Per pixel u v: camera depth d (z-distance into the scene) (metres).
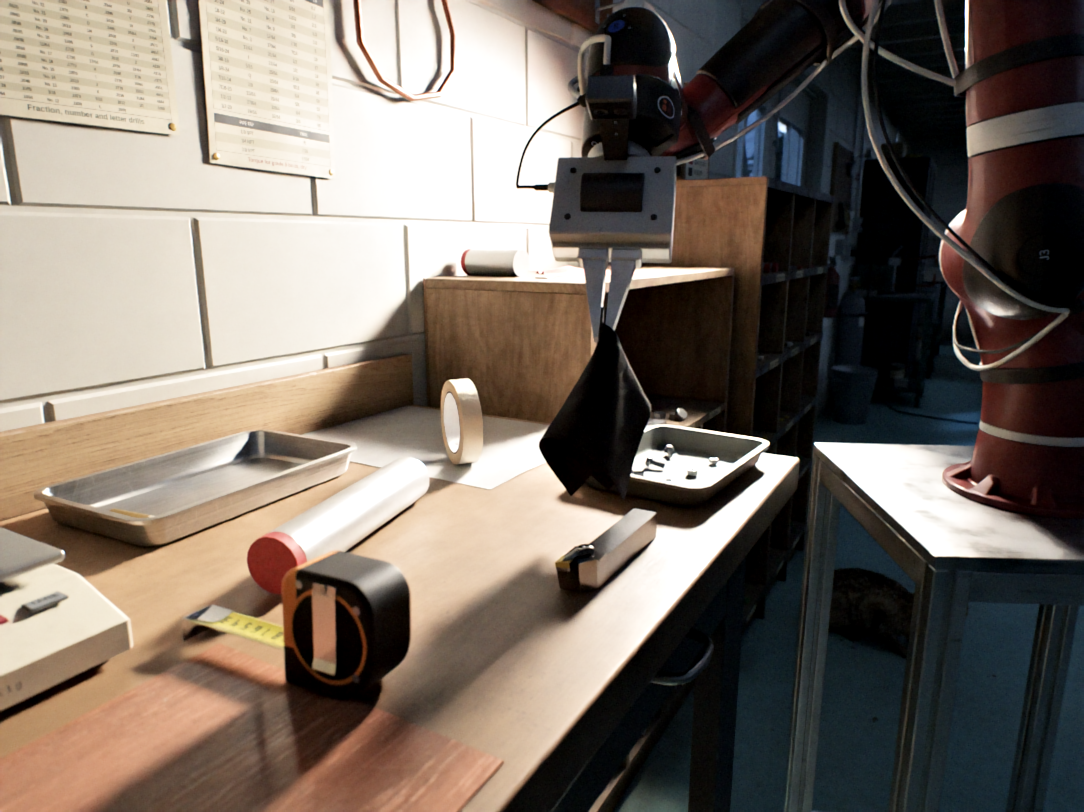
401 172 1.261
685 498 0.798
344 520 0.667
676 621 0.602
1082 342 0.909
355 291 1.199
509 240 1.570
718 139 2.668
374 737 0.432
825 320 4.990
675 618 0.599
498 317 1.269
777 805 1.588
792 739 1.346
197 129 0.932
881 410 5.289
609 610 0.584
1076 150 0.715
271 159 1.026
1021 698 1.960
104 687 0.483
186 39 0.907
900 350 5.832
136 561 0.673
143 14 0.854
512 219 1.571
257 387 1.028
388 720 0.447
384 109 1.210
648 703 0.718
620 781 1.536
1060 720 1.870
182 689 0.478
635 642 0.538
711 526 0.756
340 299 1.173
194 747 0.423
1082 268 0.743
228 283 0.995
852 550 2.897
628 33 0.754
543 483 0.890
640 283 1.335
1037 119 0.712
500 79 1.478
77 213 0.824
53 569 0.542
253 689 0.478
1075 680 2.041
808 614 1.264
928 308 5.231
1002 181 0.741
